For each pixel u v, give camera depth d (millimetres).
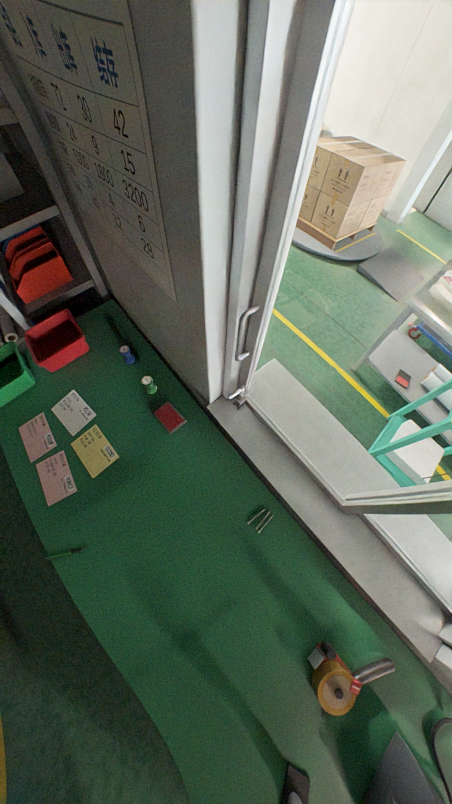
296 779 410
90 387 818
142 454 733
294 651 528
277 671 505
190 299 420
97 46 199
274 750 428
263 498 698
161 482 701
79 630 1136
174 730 435
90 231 729
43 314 1305
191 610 564
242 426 734
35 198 703
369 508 507
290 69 158
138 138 244
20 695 970
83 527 632
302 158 209
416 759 404
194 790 399
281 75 158
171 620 550
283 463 693
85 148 372
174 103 177
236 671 502
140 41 162
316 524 626
